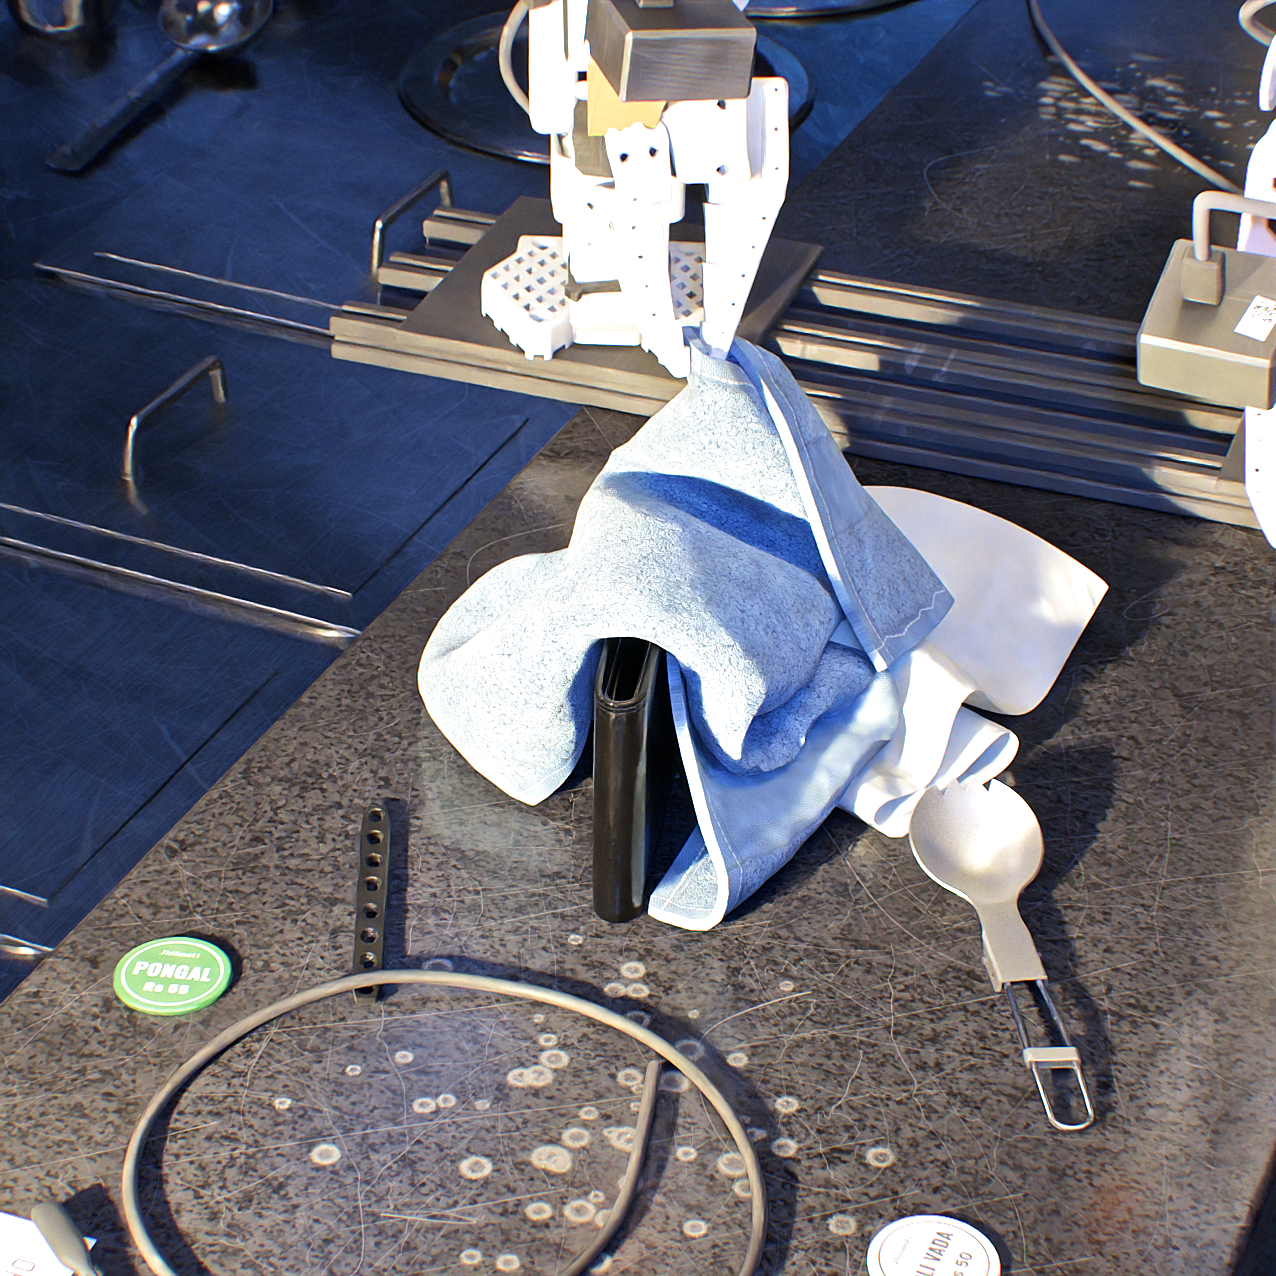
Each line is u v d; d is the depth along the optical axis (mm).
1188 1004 1001
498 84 2011
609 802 1002
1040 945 1025
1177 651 1176
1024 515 1259
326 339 1698
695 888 1039
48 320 1698
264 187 1847
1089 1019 993
